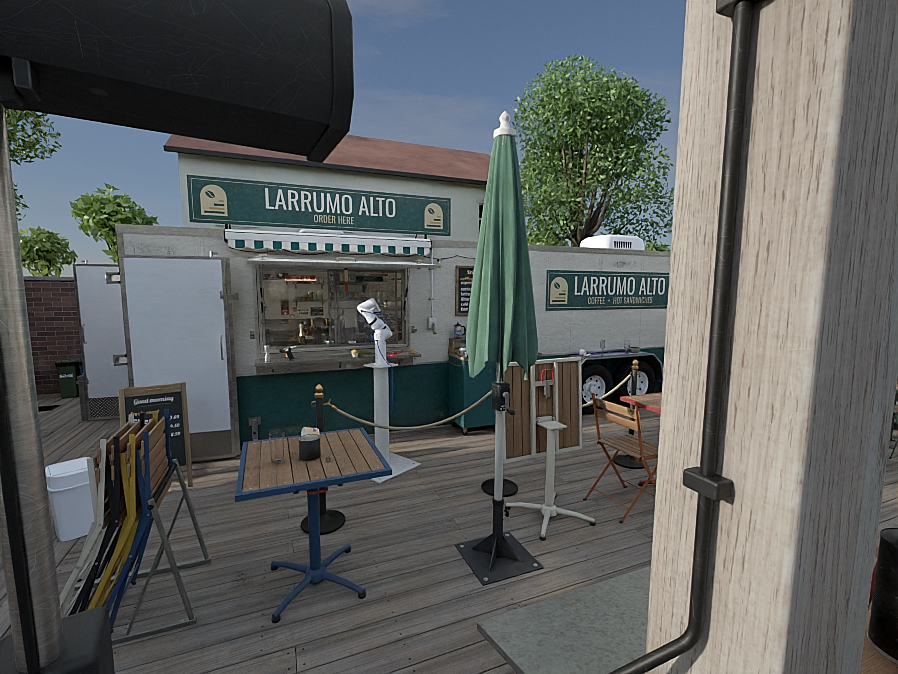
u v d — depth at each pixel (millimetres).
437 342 4892
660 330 6199
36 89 357
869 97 208
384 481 3595
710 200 259
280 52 427
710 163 258
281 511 3105
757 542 242
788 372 223
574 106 12370
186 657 1872
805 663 243
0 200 355
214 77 405
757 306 236
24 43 338
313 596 2248
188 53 387
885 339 237
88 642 426
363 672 1801
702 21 259
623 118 12305
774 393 230
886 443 250
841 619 253
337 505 3194
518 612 425
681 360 282
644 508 3161
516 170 2286
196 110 433
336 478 1987
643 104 11854
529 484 3546
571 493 3391
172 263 3712
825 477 230
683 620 289
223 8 398
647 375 5846
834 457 231
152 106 422
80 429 4904
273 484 1926
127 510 1962
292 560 2544
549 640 373
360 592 2232
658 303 6115
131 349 3688
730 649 259
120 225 3655
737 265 246
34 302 6374
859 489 245
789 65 217
